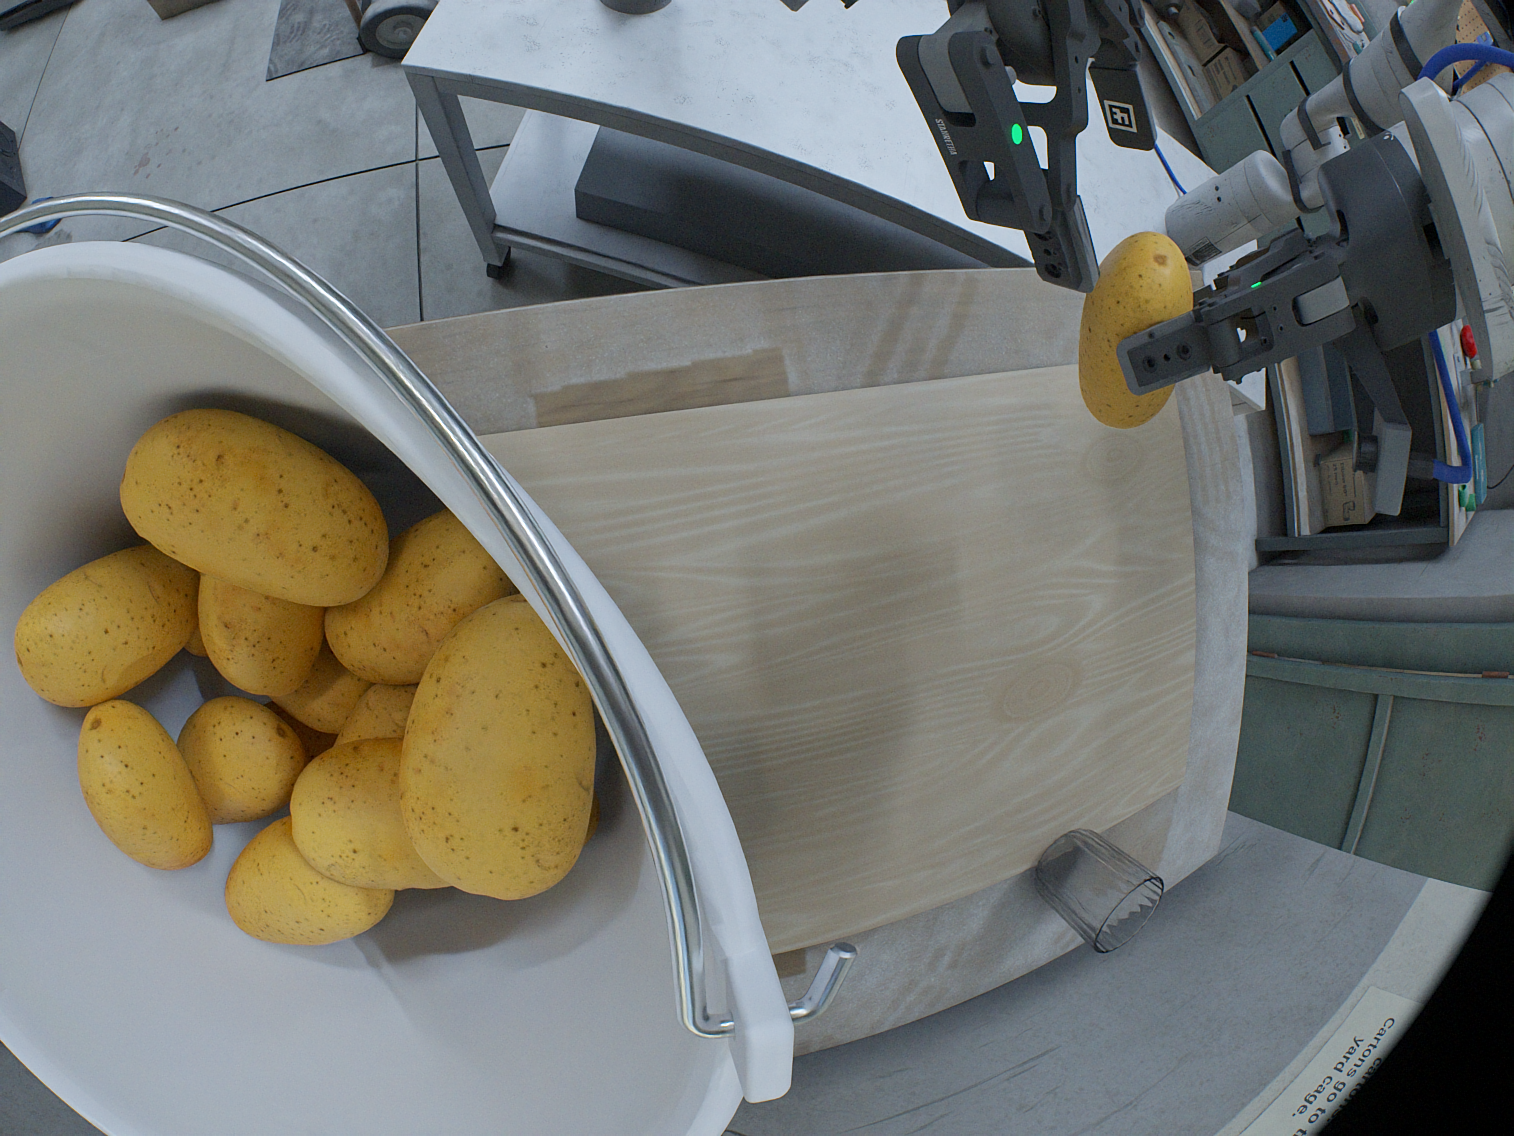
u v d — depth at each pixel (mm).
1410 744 386
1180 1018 189
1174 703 363
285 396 200
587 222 1074
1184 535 380
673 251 1070
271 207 1305
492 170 1318
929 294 400
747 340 394
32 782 181
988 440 386
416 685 278
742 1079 66
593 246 1069
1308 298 111
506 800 176
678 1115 84
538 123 1098
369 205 1306
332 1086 149
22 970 107
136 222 1301
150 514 180
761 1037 64
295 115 1337
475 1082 155
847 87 627
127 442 211
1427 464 93
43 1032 88
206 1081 123
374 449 298
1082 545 379
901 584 374
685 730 91
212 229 95
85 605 193
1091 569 376
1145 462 387
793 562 375
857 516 379
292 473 200
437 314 1277
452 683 195
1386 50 145
